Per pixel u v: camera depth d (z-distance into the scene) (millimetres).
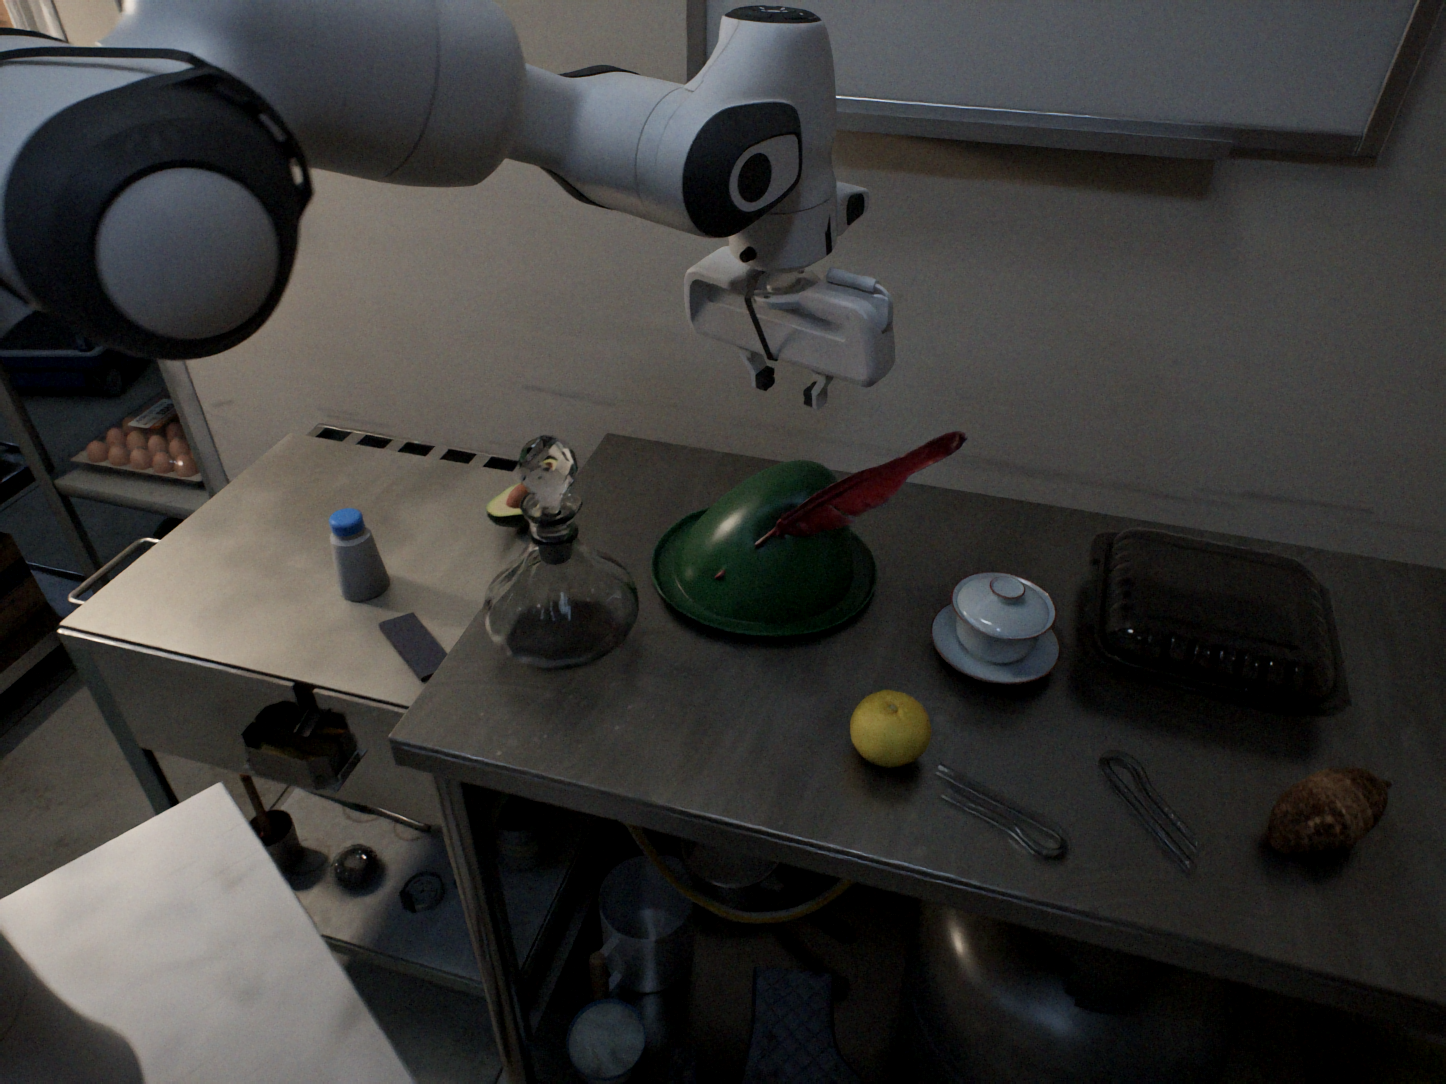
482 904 1085
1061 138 992
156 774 1378
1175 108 992
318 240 1392
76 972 739
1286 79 953
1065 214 1090
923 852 813
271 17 423
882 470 933
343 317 1460
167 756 2086
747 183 678
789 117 687
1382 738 913
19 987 577
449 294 1383
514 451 1520
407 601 1221
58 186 357
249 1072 682
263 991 727
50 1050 599
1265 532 1246
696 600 1047
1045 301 1153
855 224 1162
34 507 2780
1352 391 1116
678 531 1145
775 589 1010
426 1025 1643
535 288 1338
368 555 1197
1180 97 985
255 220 399
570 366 1397
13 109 380
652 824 871
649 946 1429
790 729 917
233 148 390
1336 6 910
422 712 931
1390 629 1029
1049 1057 1087
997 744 904
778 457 1388
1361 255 1033
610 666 980
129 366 3304
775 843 836
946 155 1089
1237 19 936
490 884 1082
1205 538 1148
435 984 1698
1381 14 904
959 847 817
